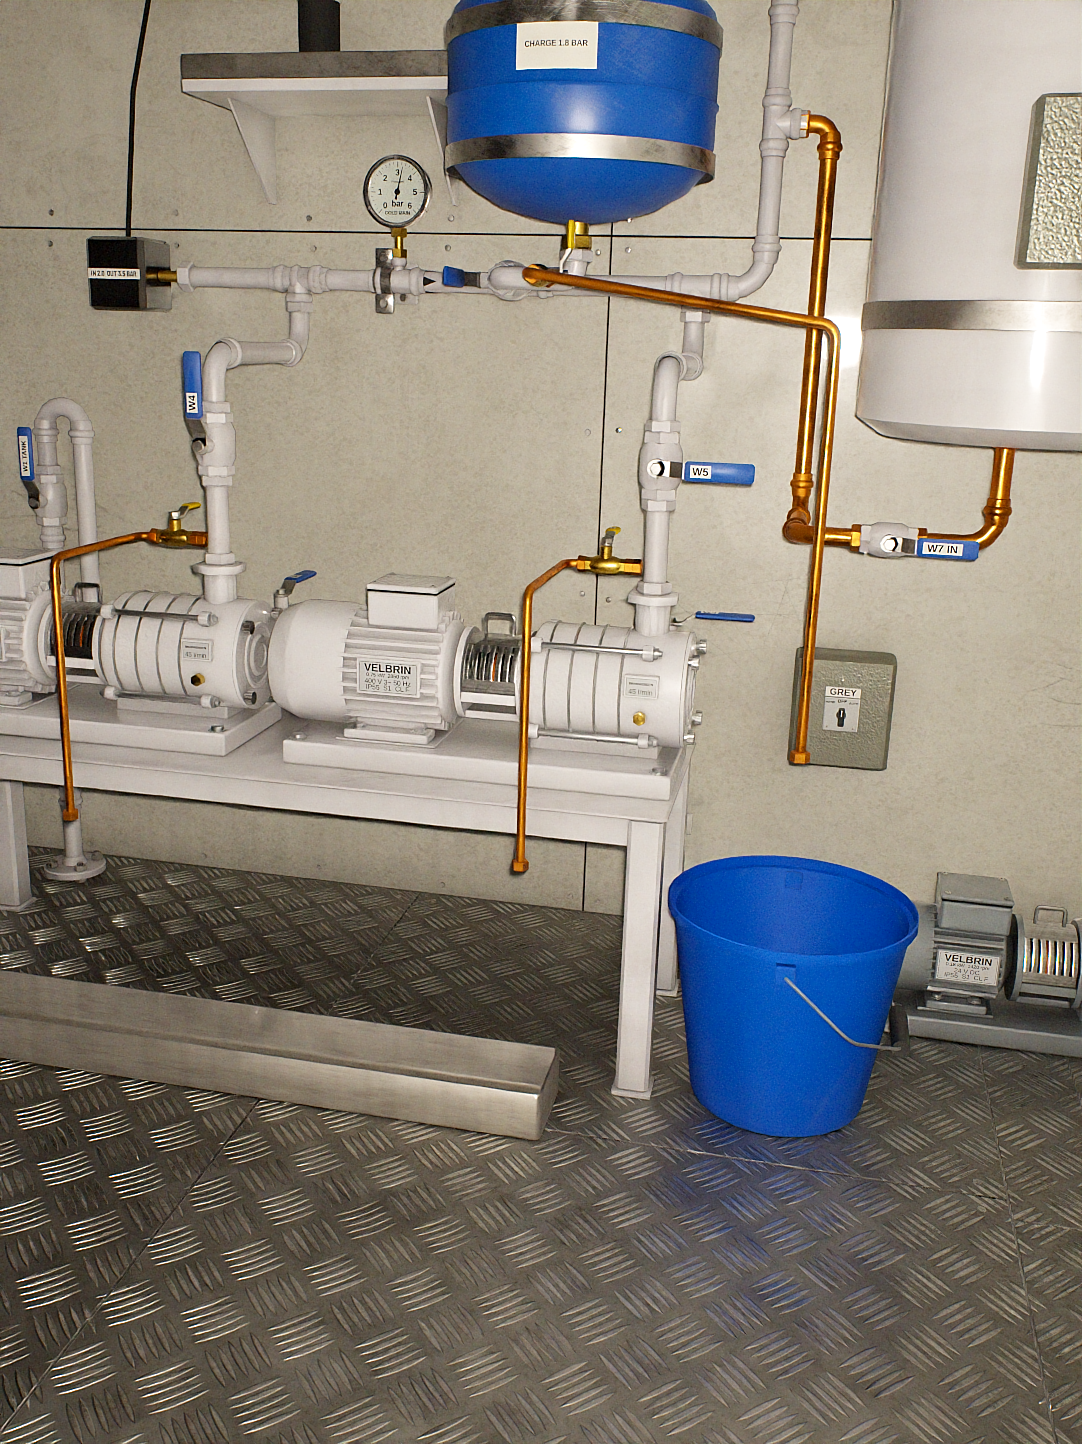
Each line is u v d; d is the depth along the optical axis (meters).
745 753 2.049
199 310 2.059
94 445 2.155
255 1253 1.344
